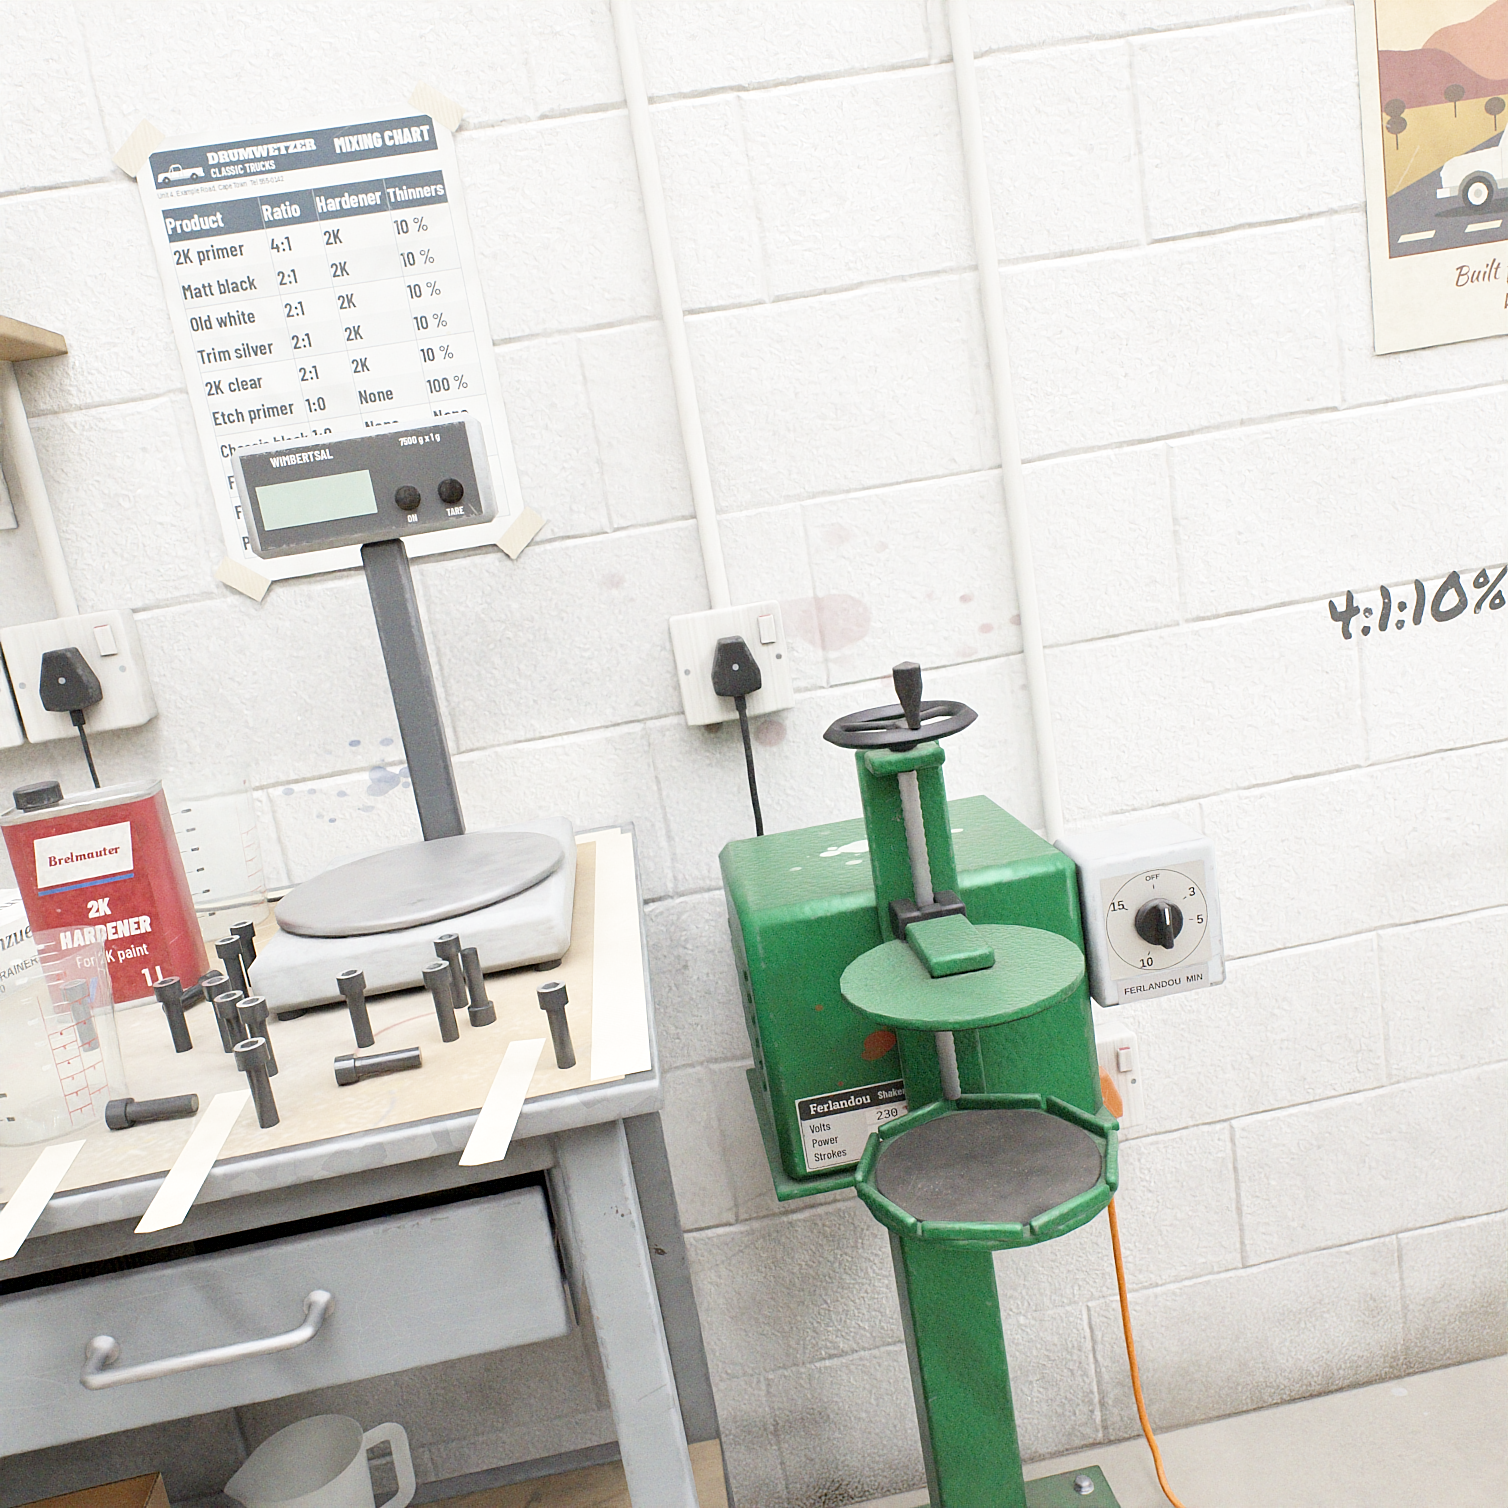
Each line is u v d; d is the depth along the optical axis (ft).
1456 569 4.798
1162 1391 5.333
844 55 4.234
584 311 4.293
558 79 4.152
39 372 4.145
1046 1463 5.303
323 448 3.632
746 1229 4.983
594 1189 2.632
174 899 3.429
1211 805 4.872
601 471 4.401
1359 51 4.403
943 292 4.412
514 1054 2.720
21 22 3.957
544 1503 4.634
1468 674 4.883
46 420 4.174
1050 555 4.622
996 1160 3.367
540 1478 4.758
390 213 4.156
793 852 4.218
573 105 4.171
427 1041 2.873
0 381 4.063
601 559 4.450
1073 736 4.759
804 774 4.672
